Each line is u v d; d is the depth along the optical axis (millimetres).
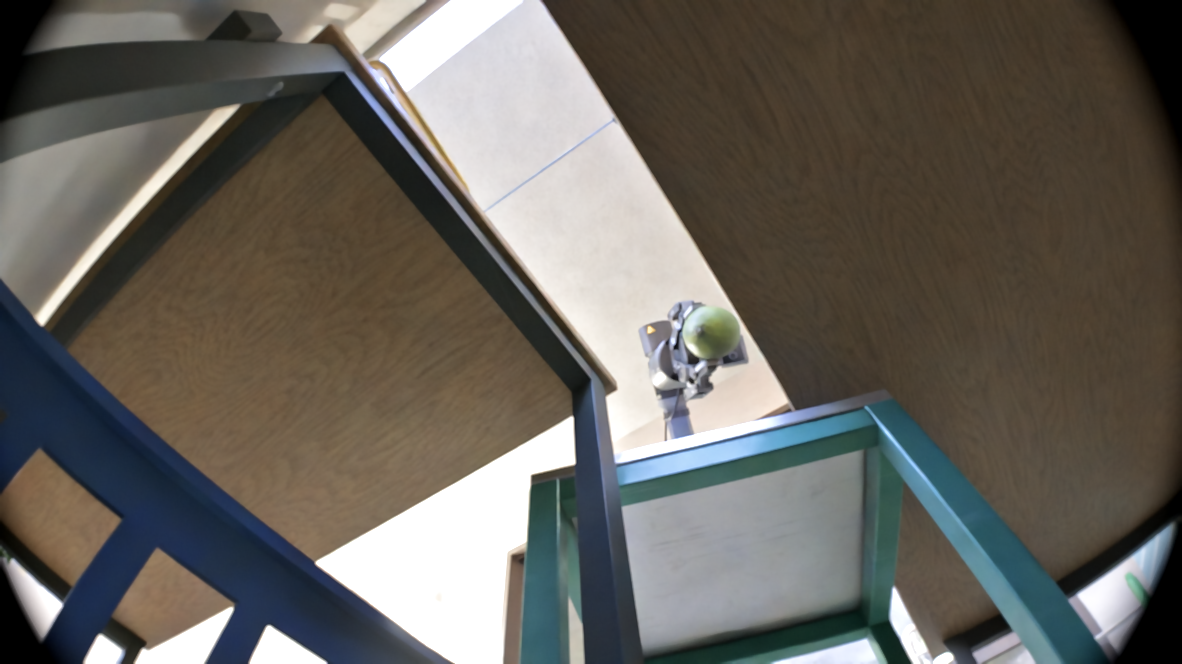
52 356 154
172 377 529
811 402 565
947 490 384
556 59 1899
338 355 526
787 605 623
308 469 590
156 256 471
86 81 159
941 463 407
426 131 540
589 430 457
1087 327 540
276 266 482
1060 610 280
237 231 465
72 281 511
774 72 417
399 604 2668
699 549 568
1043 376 567
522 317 486
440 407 559
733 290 502
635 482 485
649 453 511
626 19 396
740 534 561
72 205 352
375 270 488
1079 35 402
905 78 421
